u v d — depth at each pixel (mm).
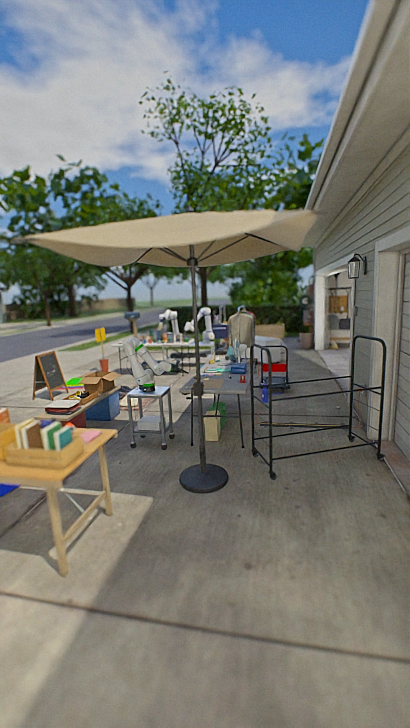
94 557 2351
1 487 3265
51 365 6306
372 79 2112
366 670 1557
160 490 3138
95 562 2305
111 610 1938
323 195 4580
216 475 3230
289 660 1623
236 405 5399
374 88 2115
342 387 6080
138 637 1773
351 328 4896
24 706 1473
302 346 10205
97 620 1879
